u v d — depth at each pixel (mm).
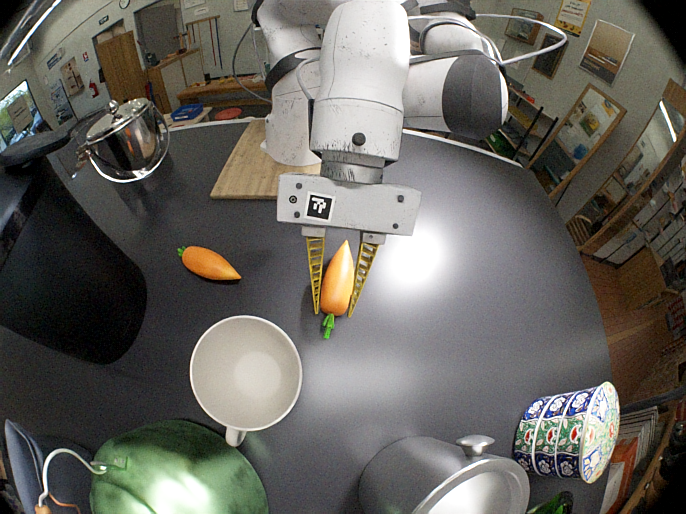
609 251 1507
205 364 216
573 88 987
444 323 319
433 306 332
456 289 350
